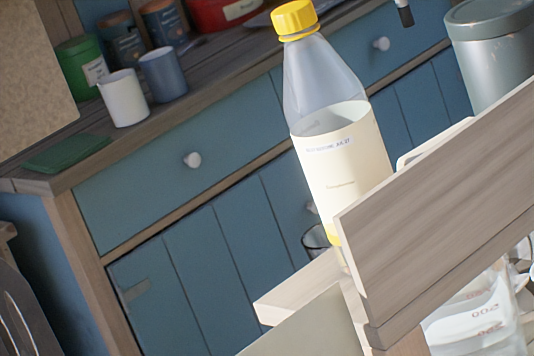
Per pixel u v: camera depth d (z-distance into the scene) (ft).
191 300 9.062
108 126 8.990
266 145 9.450
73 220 8.516
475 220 3.366
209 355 9.183
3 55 2.621
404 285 3.224
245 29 10.179
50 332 2.852
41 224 8.759
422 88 10.296
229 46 9.862
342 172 3.337
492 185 3.398
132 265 8.752
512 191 3.448
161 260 8.892
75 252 8.541
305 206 9.636
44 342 2.844
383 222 3.168
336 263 3.597
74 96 9.896
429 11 10.372
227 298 9.251
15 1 2.630
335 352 3.181
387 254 3.182
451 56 10.476
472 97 3.789
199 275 9.092
